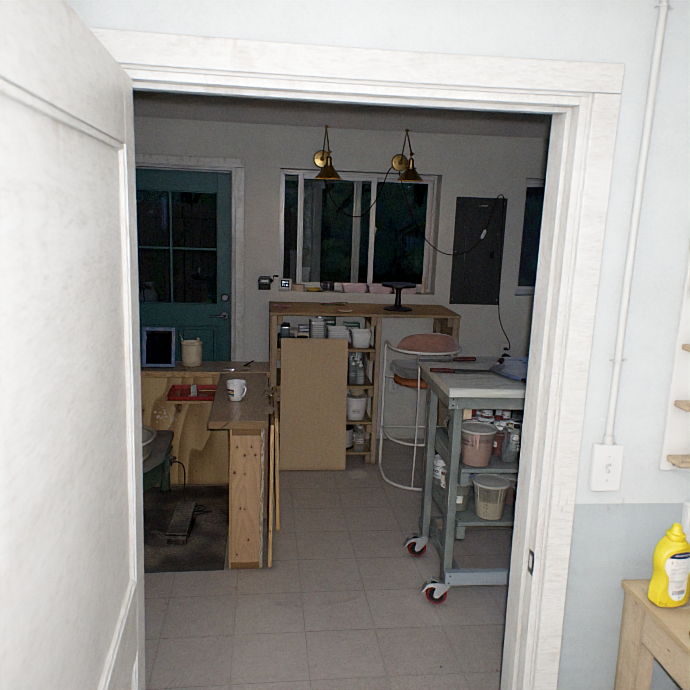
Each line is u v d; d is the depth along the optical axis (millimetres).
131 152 1323
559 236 1548
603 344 1579
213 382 4328
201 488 4368
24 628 712
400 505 4247
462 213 5188
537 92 1442
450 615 3116
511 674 1786
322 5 1361
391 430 5476
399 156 5031
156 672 2677
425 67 1396
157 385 4289
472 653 2859
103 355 1106
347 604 3169
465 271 5280
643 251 1545
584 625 1724
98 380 1068
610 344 1581
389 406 5433
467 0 1392
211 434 4395
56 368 821
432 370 3159
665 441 1632
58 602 845
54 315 810
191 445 4394
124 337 1311
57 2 790
